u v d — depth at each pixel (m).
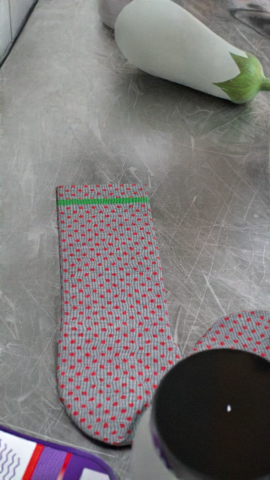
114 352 0.453
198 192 0.569
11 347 0.457
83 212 0.542
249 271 0.512
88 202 0.550
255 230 0.541
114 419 0.416
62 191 0.558
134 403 0.425
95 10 0.778
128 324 0.468
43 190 0.563
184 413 0.266
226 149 0.609
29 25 0.750
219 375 0.278
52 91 0.661
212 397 0.270
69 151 0.599
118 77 0.681
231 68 0.624
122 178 0.577
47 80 0.674
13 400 0.428
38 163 0.586
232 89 0.629
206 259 0.518
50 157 0.592
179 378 0.278
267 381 0.277
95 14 0.772
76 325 0.465
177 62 0.634
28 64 0.693
